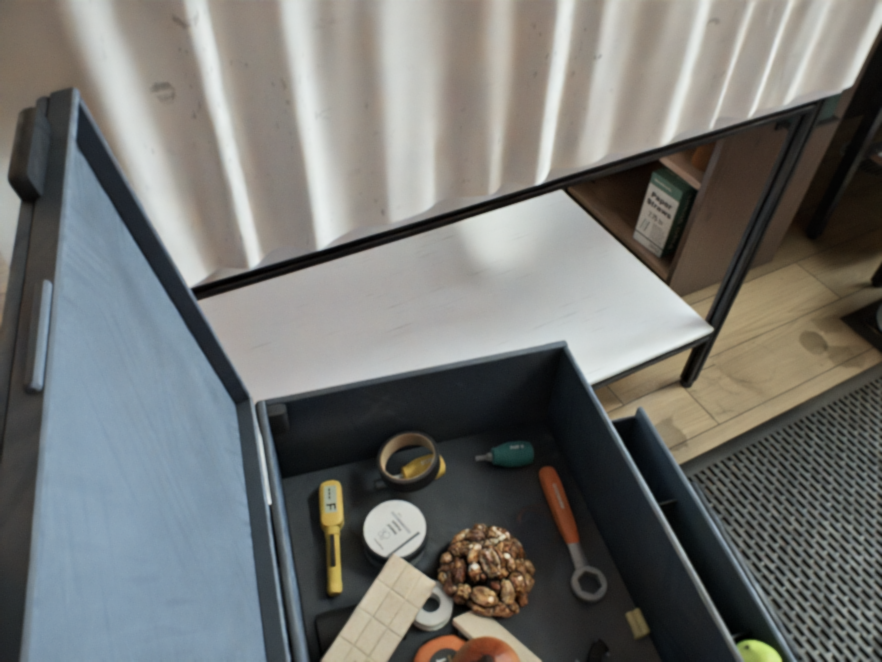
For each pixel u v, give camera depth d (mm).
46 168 484
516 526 959
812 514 1607
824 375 1909
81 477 407
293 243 856
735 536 1557
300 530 939
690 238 1891
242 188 764
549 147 955
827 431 1767
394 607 814
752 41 1038
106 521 422
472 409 1008
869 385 1879
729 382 1874
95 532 403
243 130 733
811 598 1469
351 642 792
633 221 2163
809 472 1685
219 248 806
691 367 1798
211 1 634
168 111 675
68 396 423
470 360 938
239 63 687
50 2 561
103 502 426
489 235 1877
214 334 771
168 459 563
